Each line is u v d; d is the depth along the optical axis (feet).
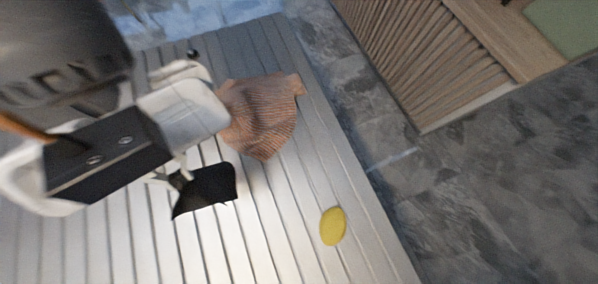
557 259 3.756
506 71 2.524
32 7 0.391
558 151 4.502
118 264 1.485
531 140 4.585
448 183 4.217
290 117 1.907
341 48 5.439
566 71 5.283
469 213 4.016
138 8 5.845
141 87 2.016
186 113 0.716
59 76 0.453
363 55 5.367
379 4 4.081
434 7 3.004
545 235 3.896
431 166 4.339
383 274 1.488
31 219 1.582
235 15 5.806
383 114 4.760
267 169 1.747
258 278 1.468
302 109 1.957
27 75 0.417
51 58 0.426
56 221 1.579
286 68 2.124
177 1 5.969
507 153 4.468
